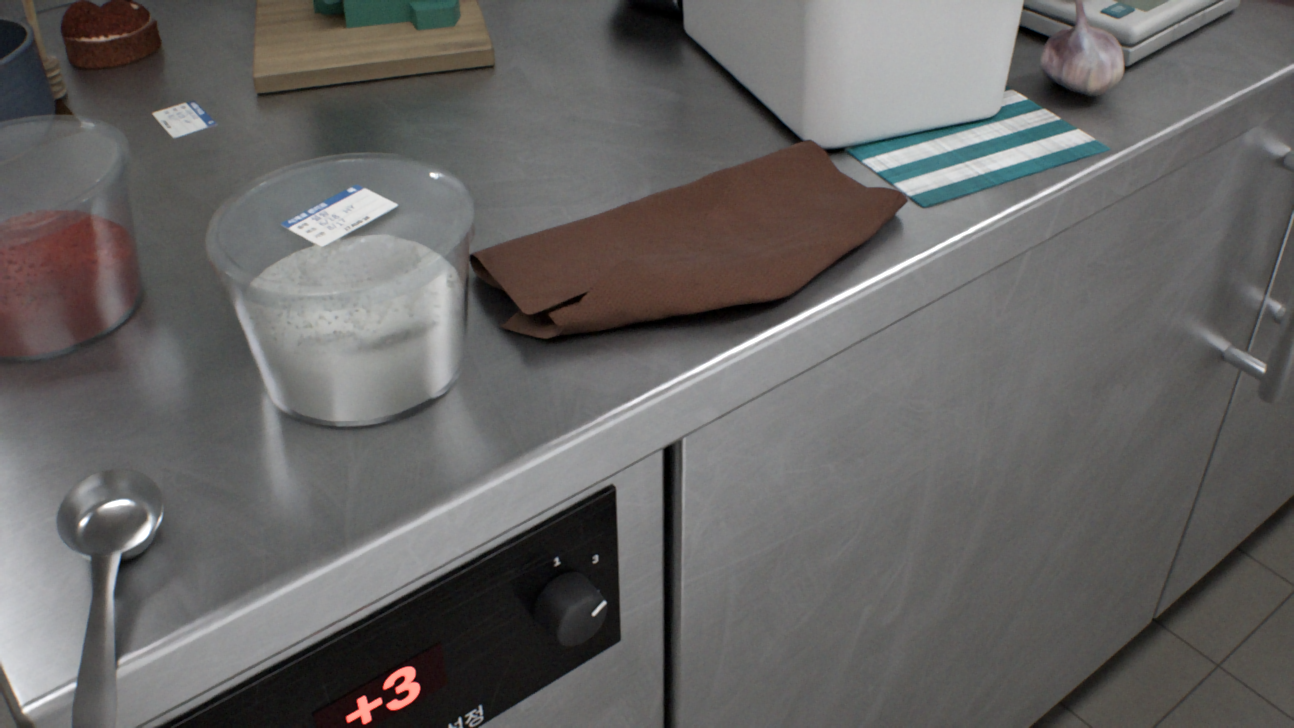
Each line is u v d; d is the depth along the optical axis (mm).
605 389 599
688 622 749
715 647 784
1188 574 1411
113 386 599
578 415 584
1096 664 1343
